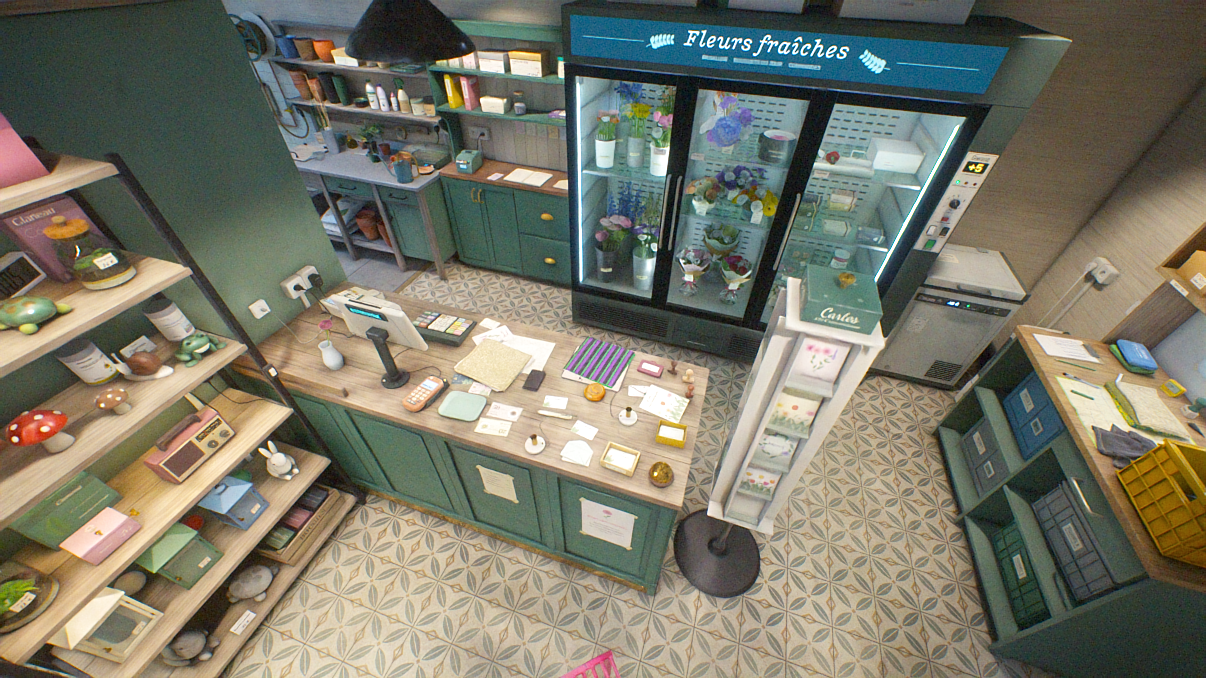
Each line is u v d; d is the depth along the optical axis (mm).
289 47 3388
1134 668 1690
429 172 3456
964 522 2339
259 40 3468
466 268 4046
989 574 2086
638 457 1538
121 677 1439
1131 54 2175
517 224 3529
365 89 3610
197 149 1581
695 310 3035
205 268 1693
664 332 3247
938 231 2231
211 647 1794
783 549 2246
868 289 1110
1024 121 2461
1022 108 1835
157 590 1629
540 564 2164
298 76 3524
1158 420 1717
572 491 1656
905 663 1902
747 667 1878
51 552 1360
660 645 1928
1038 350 2070
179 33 1460
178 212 1570
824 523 2352
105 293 1224
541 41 2939
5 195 978
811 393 1262
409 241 3758
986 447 2396
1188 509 1327
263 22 3442
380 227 3814
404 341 1686
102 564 1338
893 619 2025
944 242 2255
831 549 2252
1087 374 1960
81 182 1072
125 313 1493
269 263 1929
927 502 2456
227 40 1592
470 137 3593
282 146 1866
